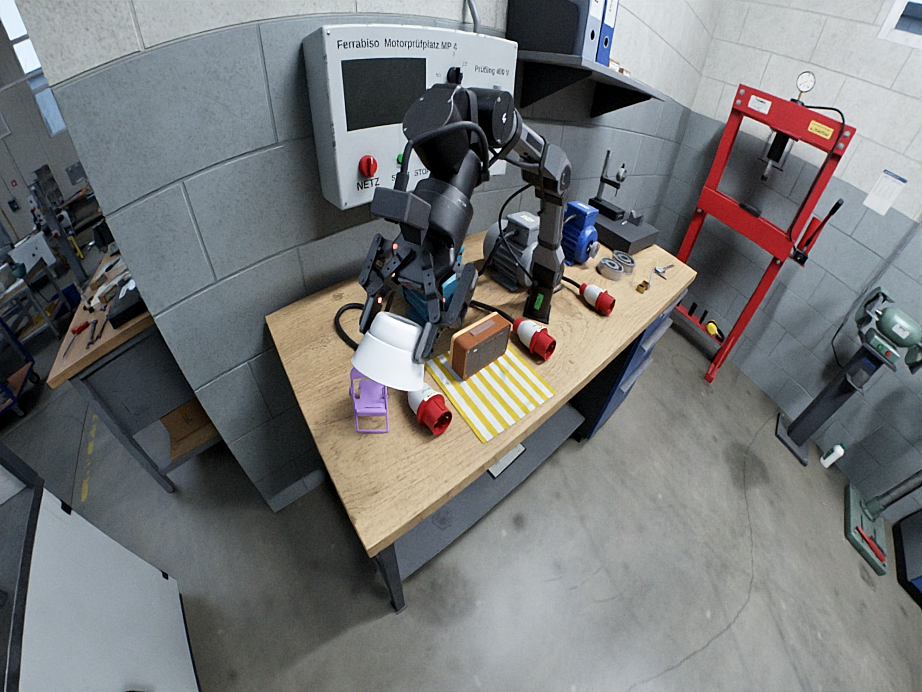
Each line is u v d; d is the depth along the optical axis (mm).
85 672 456
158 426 1731
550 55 652
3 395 1603
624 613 1103
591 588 1184
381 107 588
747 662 863
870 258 902
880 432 1046
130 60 342
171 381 1206
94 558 661
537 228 795
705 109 1481
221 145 552
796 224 1102
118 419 1105
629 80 715
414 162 719
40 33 223
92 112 348
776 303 1567
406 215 249
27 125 3833
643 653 994
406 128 266
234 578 1227
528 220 807
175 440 1416
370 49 495
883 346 837
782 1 763
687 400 1799
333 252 897
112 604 659
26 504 482
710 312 2111
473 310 852
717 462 1497
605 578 1202
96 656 512
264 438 1137
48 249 3413
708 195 1521
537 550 1304
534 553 1297
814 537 1113
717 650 929
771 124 994
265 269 798
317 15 488
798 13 731
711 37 1194
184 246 625
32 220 3241
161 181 512
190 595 1161
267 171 651
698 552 1206
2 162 3787
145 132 436
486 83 671
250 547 1317
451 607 1184
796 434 1473
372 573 1269
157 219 549
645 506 1383
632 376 1351
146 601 829
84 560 616
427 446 599
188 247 633
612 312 868
